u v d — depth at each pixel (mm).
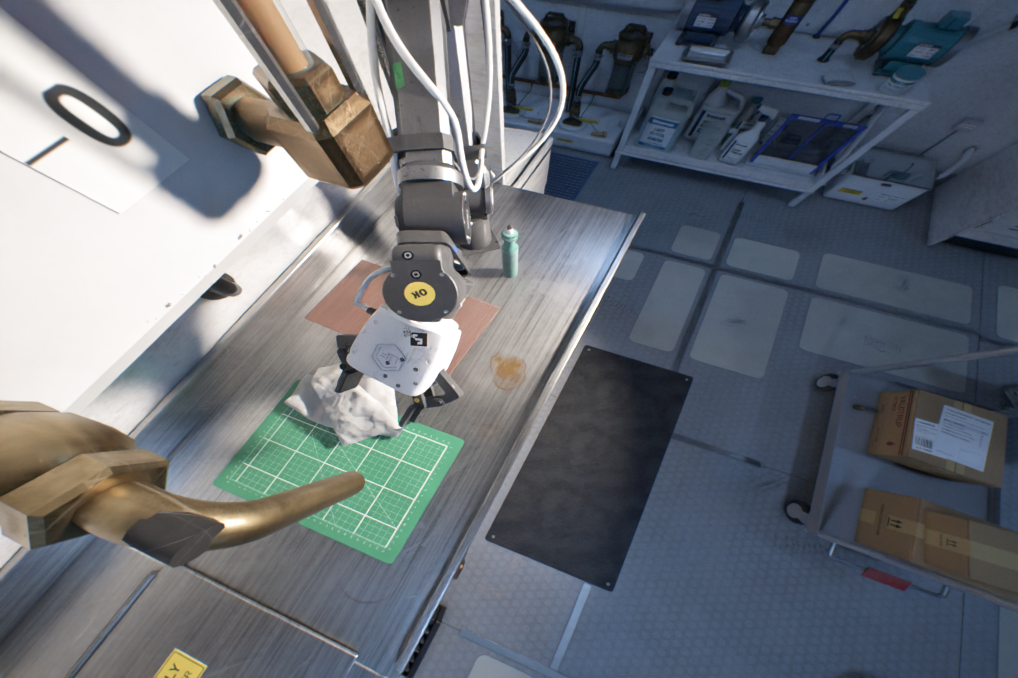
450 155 262
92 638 400
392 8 223
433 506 442
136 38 95
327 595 408
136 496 77
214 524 77
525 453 1256
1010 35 1141
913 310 1423
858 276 1494
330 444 474
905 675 983
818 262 1531
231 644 388
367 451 469
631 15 1430
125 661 385
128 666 383
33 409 92
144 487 81
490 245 597
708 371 1353
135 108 101
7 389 107
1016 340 1357
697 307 1462
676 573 1097
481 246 586
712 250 1573
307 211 500
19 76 81
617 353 1395
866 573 976
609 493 1192
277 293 507
